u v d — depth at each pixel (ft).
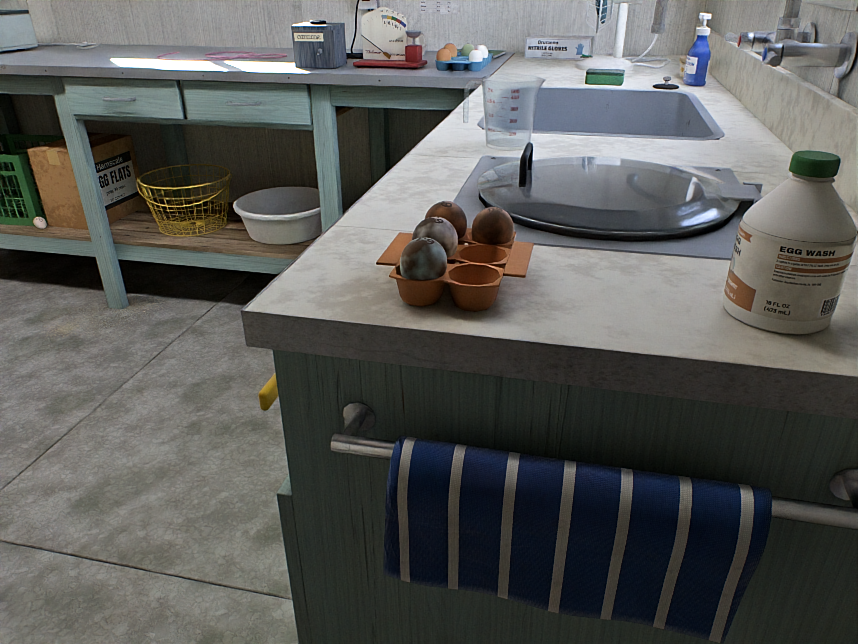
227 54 7.787
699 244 2.309
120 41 8.941
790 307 1.705
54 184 8.188
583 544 1.731
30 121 9.838
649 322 1.814
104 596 4.544
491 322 1.818
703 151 3.517
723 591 1.703
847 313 1.855
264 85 6.574
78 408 6.508
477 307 1.860
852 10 2.972
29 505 5.324
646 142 3.707
